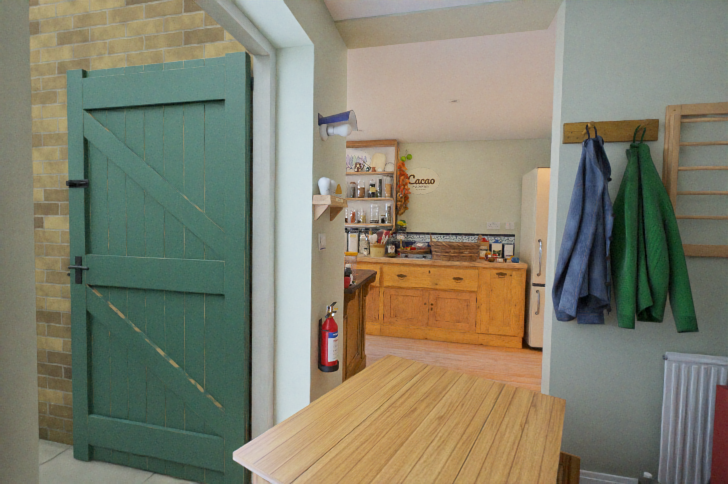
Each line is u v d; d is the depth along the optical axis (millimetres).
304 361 1572
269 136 1513
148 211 1656
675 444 1435
